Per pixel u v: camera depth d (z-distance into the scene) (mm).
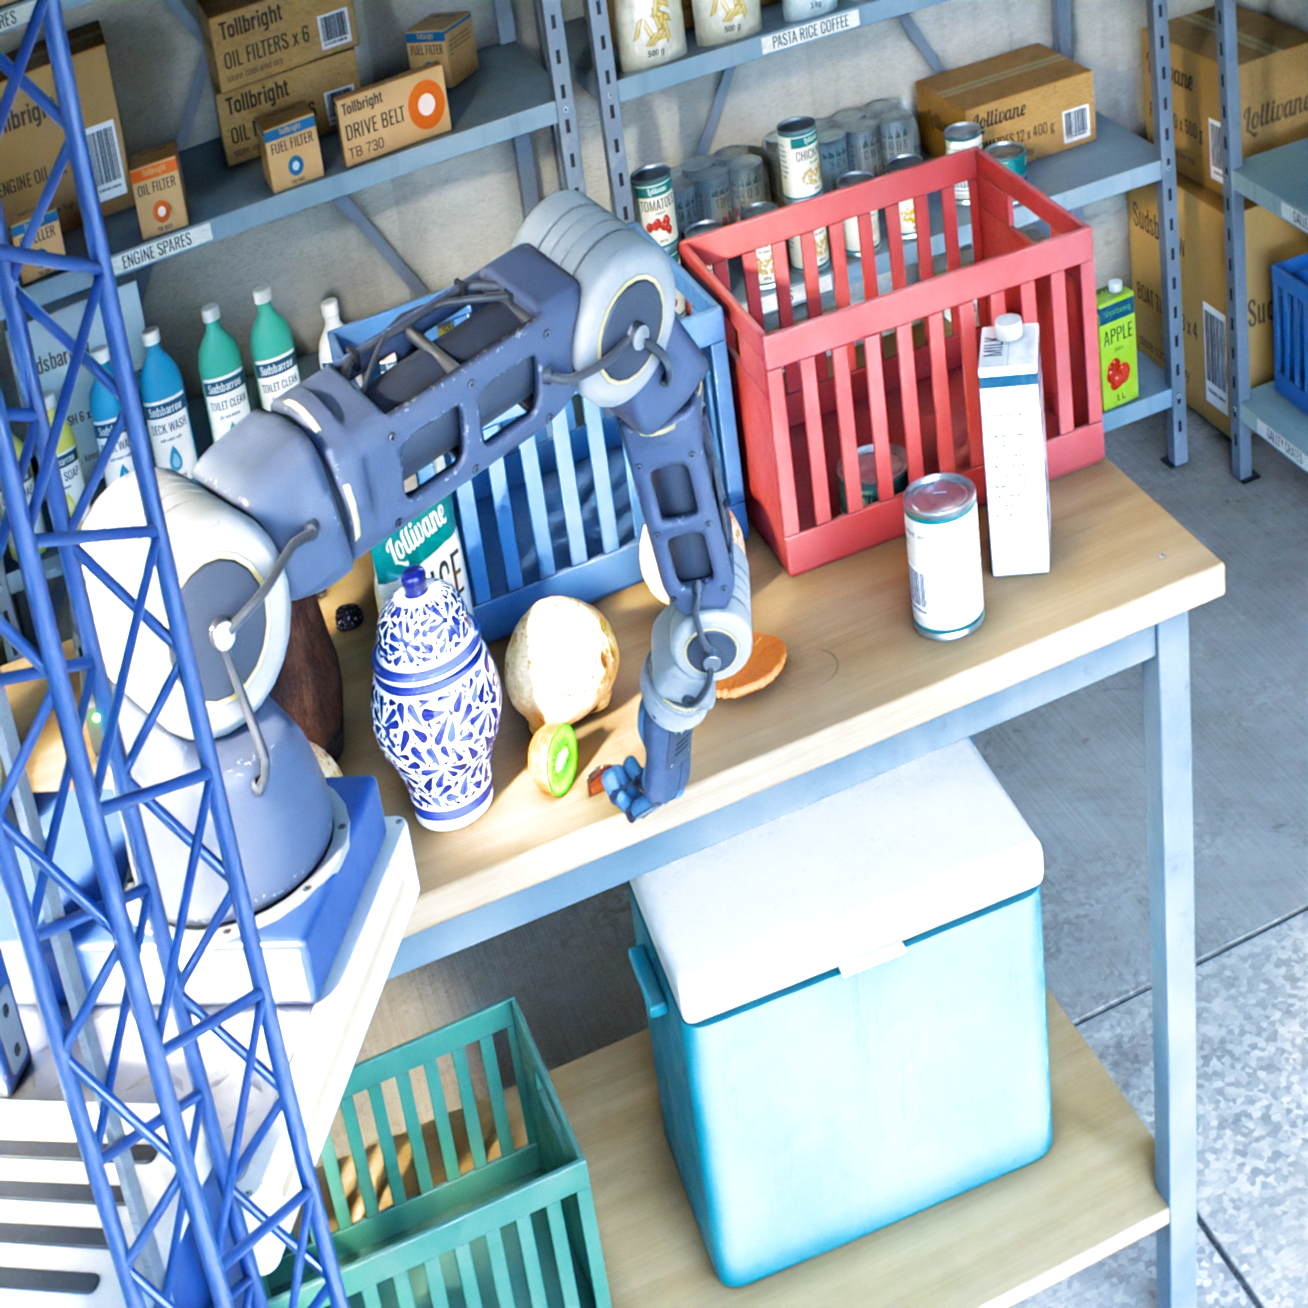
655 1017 2364
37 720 849
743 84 4126
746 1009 2279
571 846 1903
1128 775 3414
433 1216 2588
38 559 821
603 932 3354
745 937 2290
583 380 1411
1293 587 3767
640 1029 3146
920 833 2378
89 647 966
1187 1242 2401
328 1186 2680
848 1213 2417
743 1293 2405
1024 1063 2418
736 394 2240
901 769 2486
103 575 952
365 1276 2221
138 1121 929
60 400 852
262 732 1267
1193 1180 2369
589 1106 2715
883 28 4187
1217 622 3725
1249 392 4049
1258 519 3984
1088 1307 2546
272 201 3424
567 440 2161
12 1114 1130
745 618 1676
